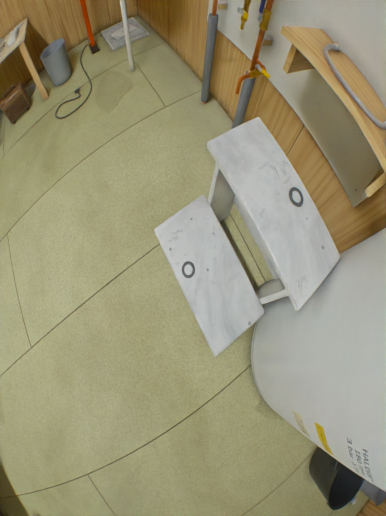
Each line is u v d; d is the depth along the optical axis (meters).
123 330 0.874
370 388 0.222
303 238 0.471
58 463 0.691
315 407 0.377
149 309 0.901
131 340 0.868
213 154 0.505
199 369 0.865
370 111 0.315
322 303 0.440
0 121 1.084
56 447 0.712
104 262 0.926
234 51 0.811
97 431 0.765
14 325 0.815
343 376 0.297
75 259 0.917
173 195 1.013
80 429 0.756
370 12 0.216
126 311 0.891
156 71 1.200
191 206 0.736
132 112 1.109
